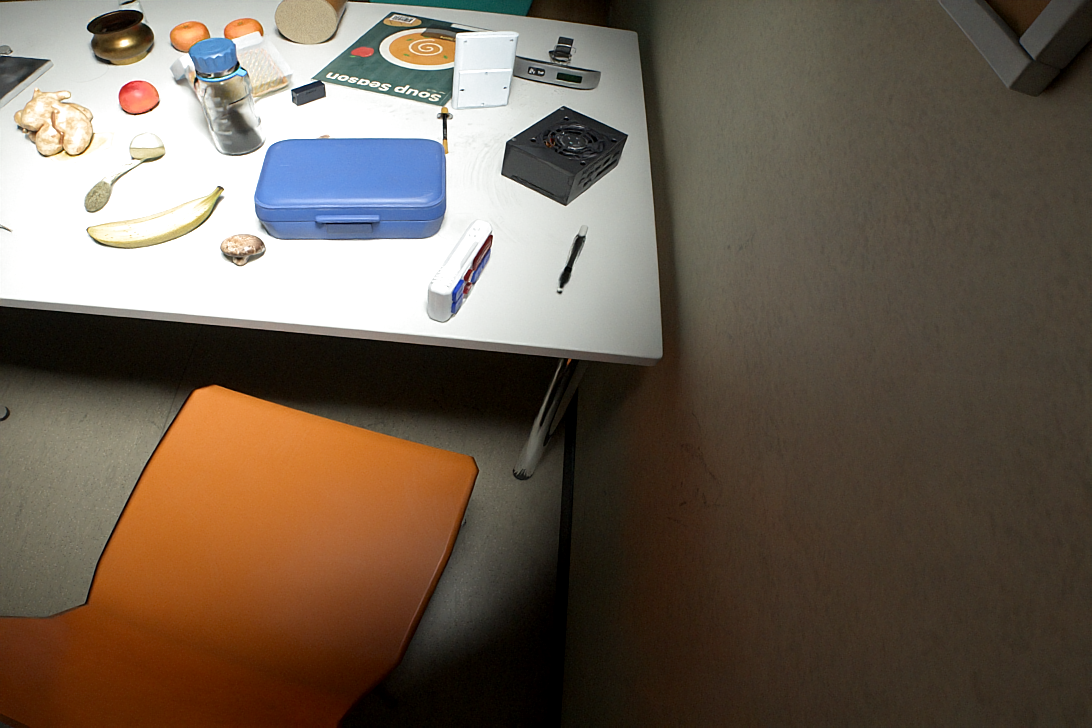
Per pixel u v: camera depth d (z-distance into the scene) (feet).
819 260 1.372
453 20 3.332
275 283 2.248
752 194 1.795
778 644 1.280
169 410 4.362
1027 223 0.765
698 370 2.103
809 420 1.338
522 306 2.325
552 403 3.131
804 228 1.456
